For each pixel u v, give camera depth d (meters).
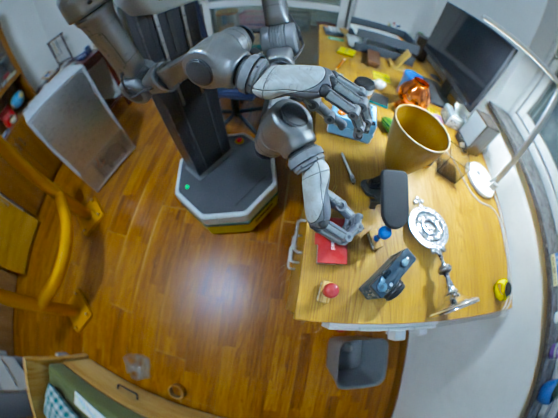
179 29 0.470
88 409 0.395
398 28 0.839
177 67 0.361
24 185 0.998
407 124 0.466
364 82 0.527
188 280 1.105
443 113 0.633
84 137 1.010
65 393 0.396
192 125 0.806
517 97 0.403
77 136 0.953
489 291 0.375
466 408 0.314
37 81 0.949
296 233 0.606
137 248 1.167
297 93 0.262
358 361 0.921
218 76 0.268
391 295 0.352
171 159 1.449
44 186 0.762
